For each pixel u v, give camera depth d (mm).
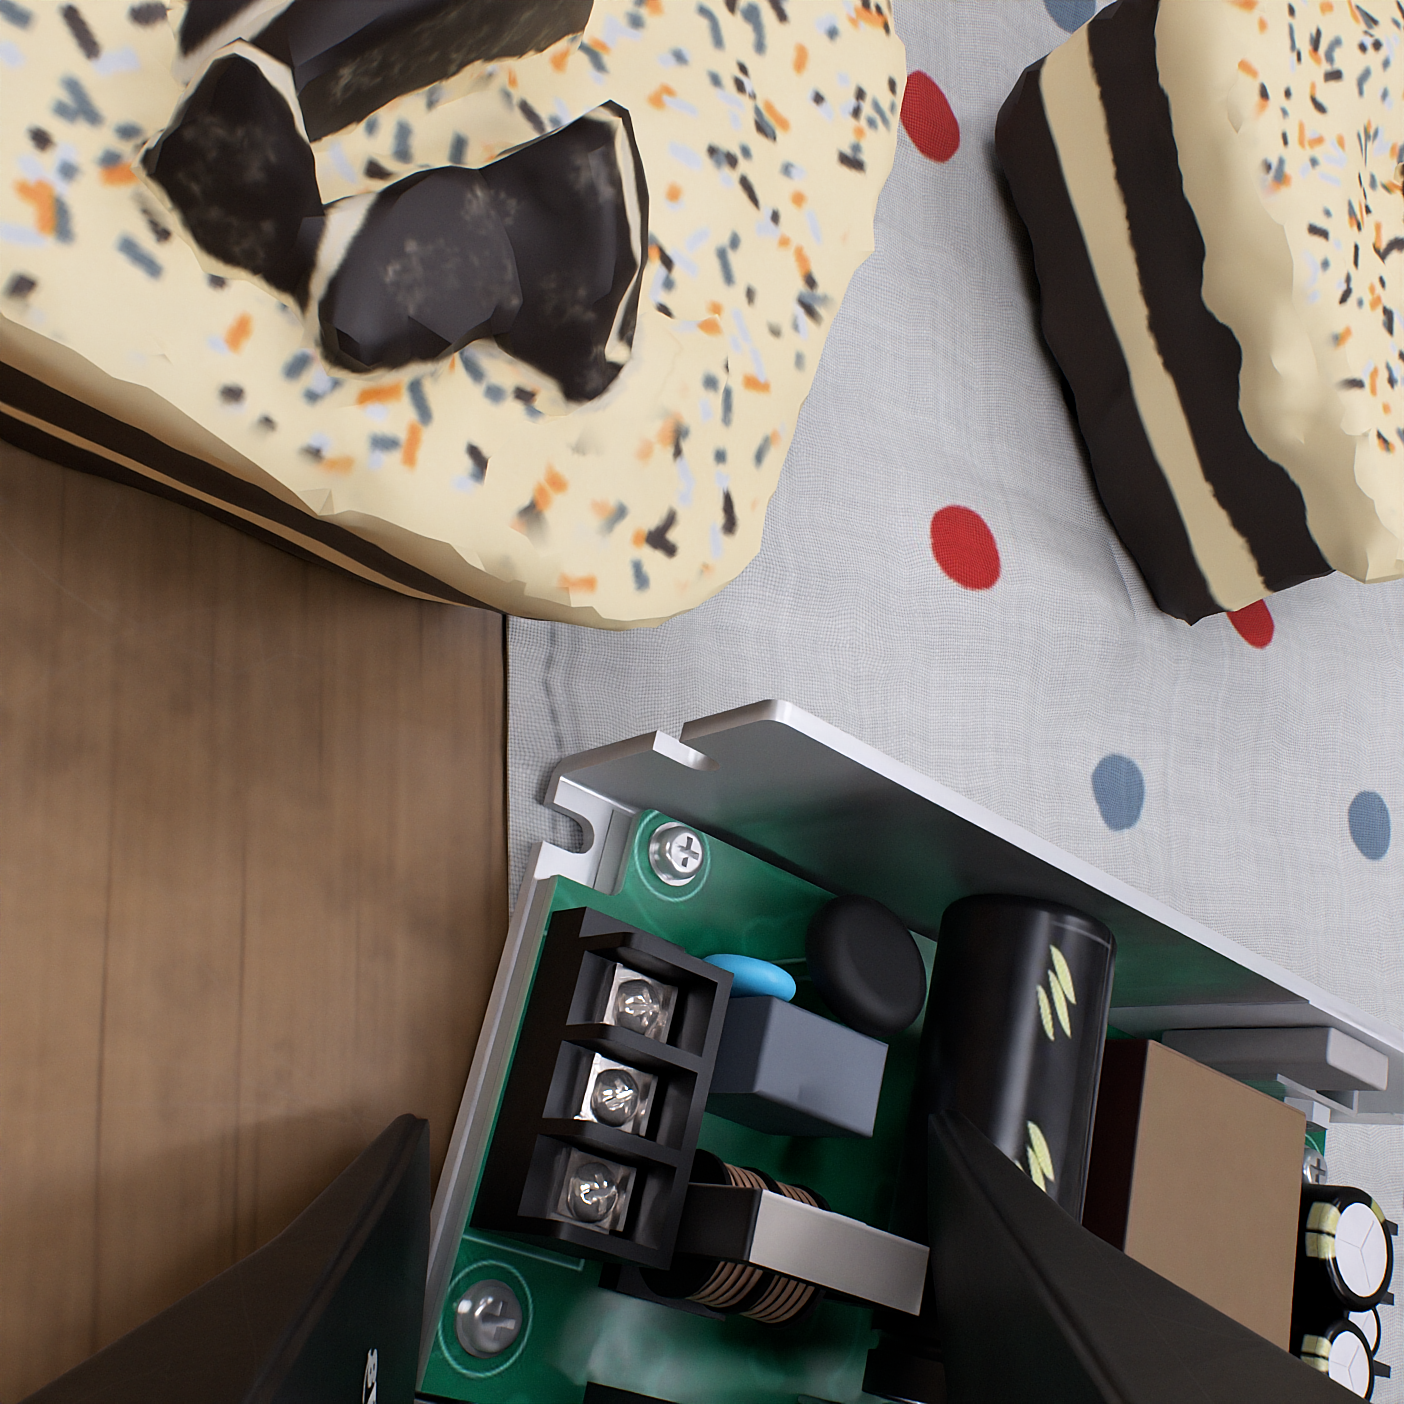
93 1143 144
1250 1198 180
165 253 116
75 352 113
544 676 177
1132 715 231
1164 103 206
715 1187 149
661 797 173
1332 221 204
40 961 143
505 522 130
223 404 119
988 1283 131
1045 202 224
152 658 153
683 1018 160
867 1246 151
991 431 226
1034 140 223
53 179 111
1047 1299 117
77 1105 143
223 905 153
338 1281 120
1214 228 205
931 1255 154
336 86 118
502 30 127
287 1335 111
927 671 210
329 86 117
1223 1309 174
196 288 118
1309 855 254
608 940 155
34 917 144
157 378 116
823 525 204
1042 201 224
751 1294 154
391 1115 160
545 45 136
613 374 133
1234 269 205
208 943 152
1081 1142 165
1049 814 221
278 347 121
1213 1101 179
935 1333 156
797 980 181
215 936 152
